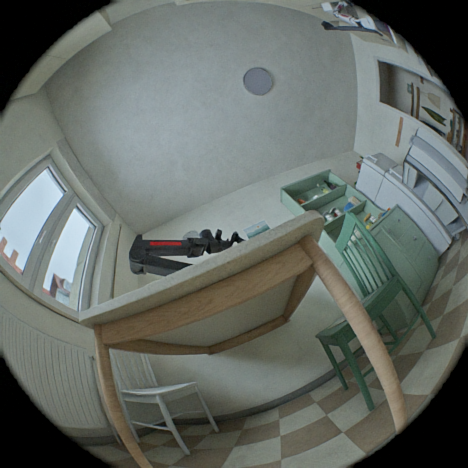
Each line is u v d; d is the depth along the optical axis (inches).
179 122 56.41
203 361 42.40
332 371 30.17
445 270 14.84
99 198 58.68
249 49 37.96
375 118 61.96
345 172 84.16
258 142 76.09
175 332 21.84
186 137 62.48
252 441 12.35
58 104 21.19
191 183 79.94
